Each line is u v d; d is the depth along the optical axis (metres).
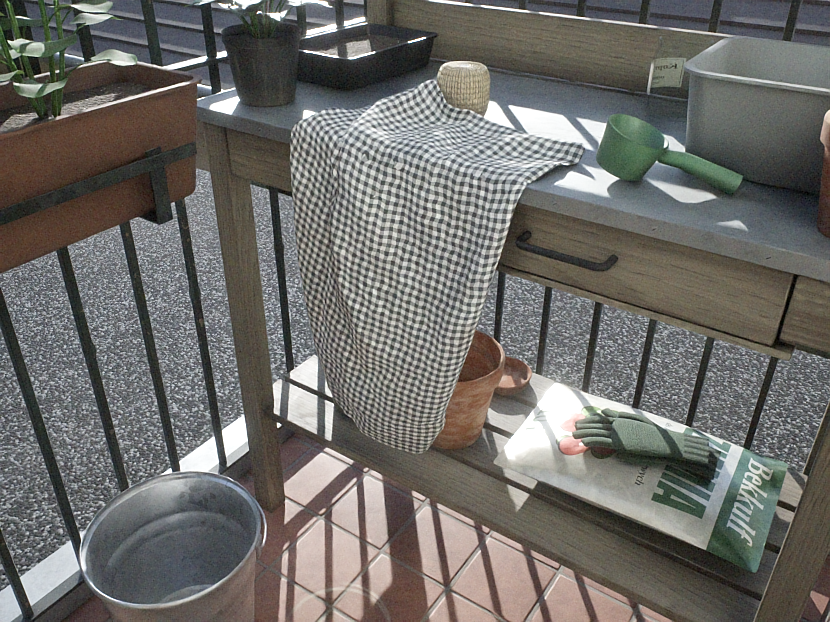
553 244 0.903
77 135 0.809
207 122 1.133
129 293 2.262
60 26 0.835
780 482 1.220
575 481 1.201
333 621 1.356
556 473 1.217
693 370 1.939
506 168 0.892
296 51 1.115
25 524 1.483
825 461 0.820
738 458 1.235
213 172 1.204
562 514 1.220
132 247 1.187
